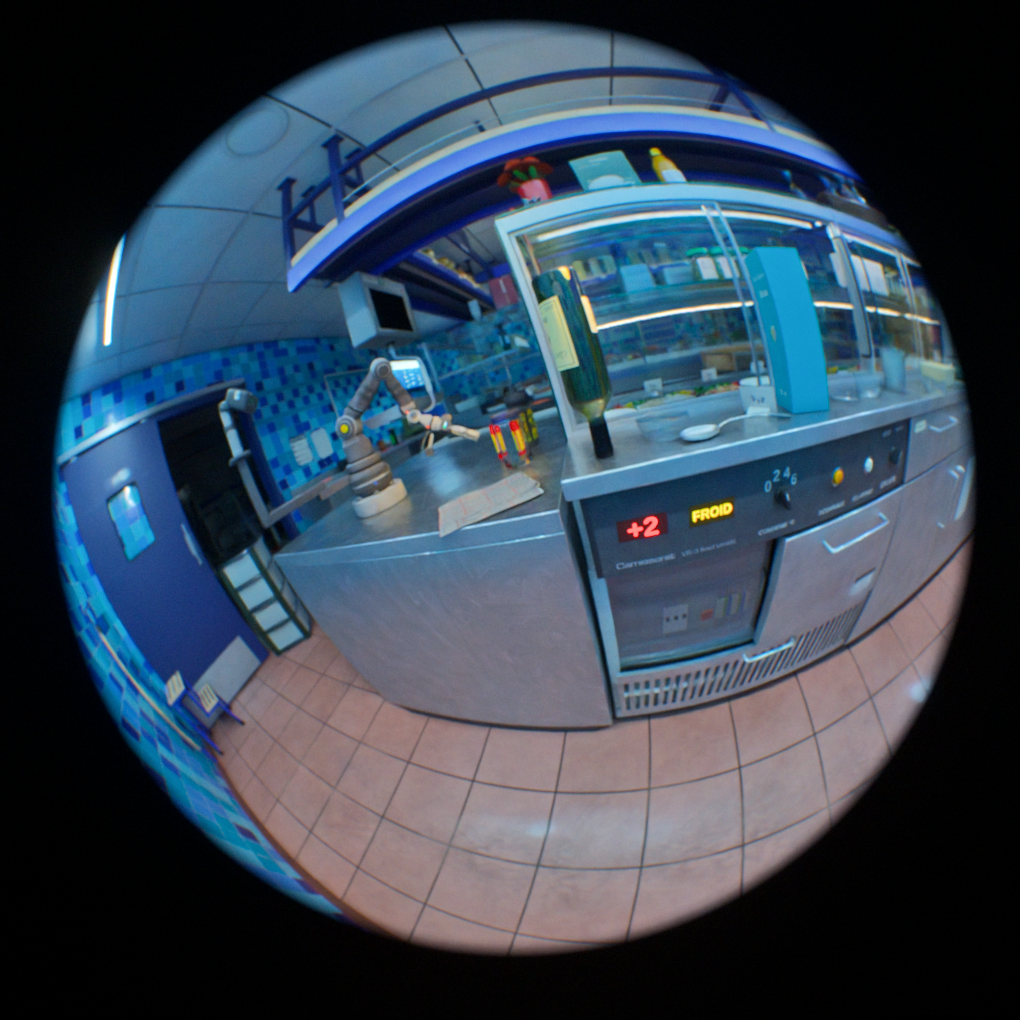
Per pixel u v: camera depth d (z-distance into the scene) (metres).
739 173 0.434
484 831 0.474
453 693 0.787
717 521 0.411
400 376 4.100
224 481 4.086
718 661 0.540
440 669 0.730
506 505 0.520
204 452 3.620
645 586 0.556
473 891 0.226
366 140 0.499
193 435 2.740
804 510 0.357
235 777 0.437
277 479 2.099
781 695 0.528
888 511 0.263
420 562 0.560
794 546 0.377
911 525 0.226
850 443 0.279
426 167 0.487
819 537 0.354
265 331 1.801
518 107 0.513
